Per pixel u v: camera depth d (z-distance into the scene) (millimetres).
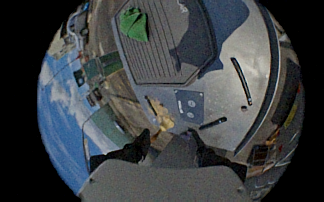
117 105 4797
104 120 4845
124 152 60
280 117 416
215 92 222
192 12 114
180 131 465
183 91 287
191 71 223
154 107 464
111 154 57
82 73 2490
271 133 593
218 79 196
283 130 267
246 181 1645
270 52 63
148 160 5393
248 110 180
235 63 136
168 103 374
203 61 187
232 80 173
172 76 270
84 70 2316
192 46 177
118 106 4754
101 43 1840
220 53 154
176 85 273
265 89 118
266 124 645
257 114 163
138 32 189
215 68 184
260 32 54
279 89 356
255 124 173
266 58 81
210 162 54
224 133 286
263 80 114
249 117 187
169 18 149
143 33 197
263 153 668
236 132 246
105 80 3346
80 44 2142
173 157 532
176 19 145
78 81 2381
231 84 181
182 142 626
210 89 227
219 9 78
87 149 1757
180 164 474
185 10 116
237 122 225
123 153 59
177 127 456
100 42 1851
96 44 2148
